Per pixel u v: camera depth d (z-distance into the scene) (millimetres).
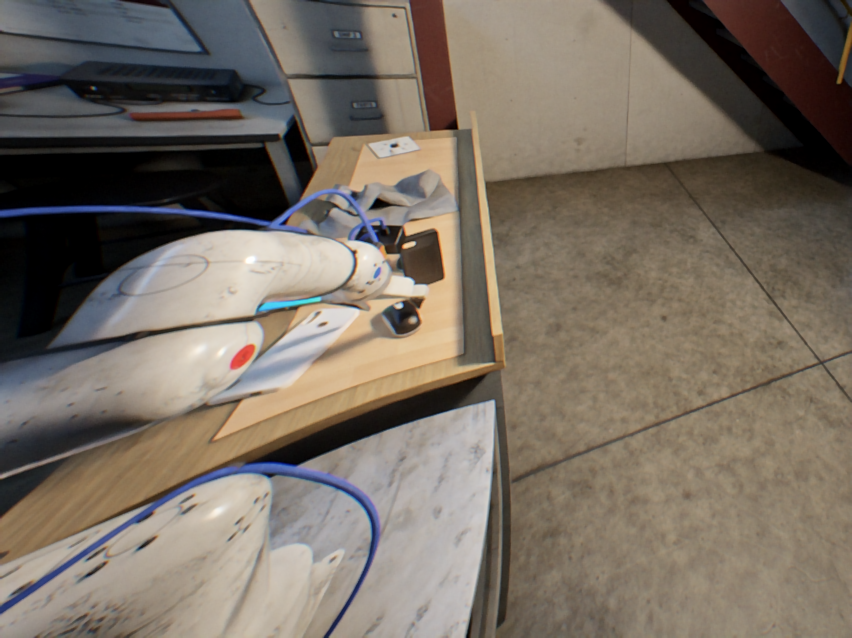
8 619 555
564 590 1418
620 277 2555
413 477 830
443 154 1629
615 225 2970
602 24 3094
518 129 3165
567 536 1507
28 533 777
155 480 791
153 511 585
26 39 2305
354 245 737
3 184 2480
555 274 2520
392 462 848
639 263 2673
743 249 2906
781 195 3570
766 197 3515
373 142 1651
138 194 2123
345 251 665
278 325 975
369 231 766
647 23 3223
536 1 2860
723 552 1517
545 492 1600
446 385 942
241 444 808
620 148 3574
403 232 874
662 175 3623
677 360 2125
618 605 1403
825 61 2796
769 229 3138
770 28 2520
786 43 2611
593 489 1621
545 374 1986
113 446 835
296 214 1270
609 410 1878
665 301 2435
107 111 2091
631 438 1789
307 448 875
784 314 2459
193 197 2139
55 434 481
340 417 838
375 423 910
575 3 2962
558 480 1634
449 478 829
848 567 1541
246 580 637
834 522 1631
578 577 1438
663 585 1441
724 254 2838
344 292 730
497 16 2804
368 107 2161
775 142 4266
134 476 800
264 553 648
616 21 3125
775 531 1582
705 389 2013
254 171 2662
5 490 1759
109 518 774
